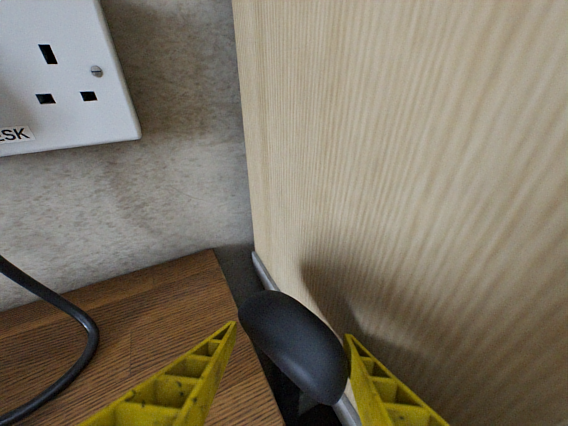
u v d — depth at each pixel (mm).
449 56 59
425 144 71
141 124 208
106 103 159
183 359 97
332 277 140
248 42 159
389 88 76
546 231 52
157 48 188
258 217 243
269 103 155
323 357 108
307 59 109
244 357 189
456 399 84
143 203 241
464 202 65
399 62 71
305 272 173
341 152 105
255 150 200
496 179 57
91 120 160
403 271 91
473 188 62
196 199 264
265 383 174
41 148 156
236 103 234
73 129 159
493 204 59
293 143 140
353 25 82
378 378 95
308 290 177
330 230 129
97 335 196
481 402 76
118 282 256
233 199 285
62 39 137
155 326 213
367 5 76
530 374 62
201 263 278
